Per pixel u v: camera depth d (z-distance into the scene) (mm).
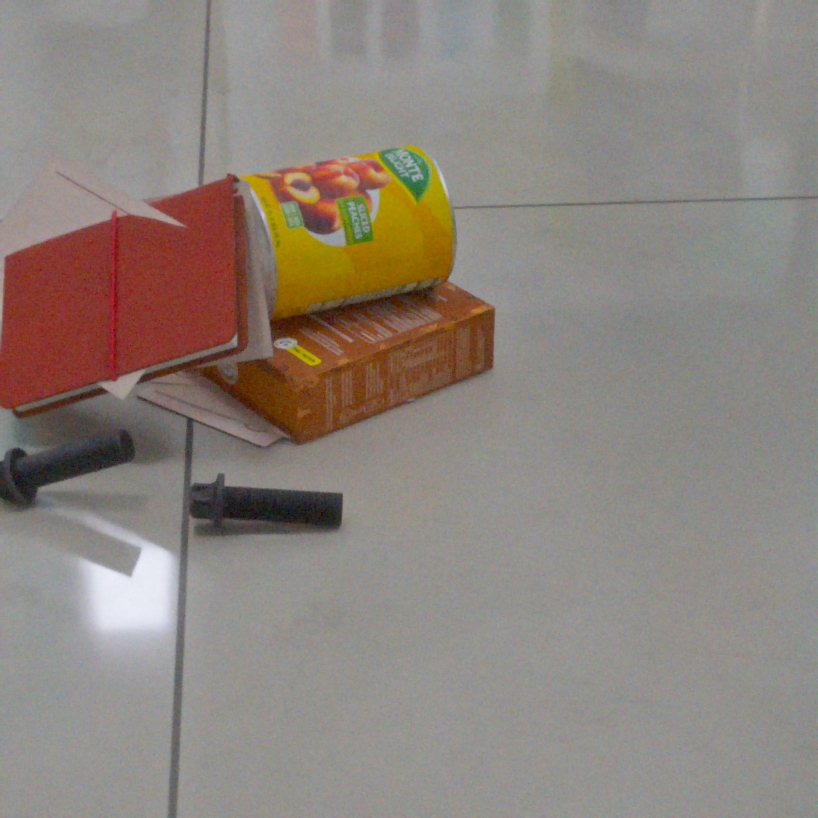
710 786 722
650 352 1020
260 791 719
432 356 970
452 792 719
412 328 964
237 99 1341
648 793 719
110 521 877
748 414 963
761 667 785
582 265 1112
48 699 766
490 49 1432
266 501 862
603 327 1045
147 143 1270
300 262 931
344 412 946
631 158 1250
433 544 862
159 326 904
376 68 1396
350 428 950
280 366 929
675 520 879
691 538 867
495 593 829
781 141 1276
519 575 841
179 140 1275
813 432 948
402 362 958
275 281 929
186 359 900
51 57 1414
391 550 858
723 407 969
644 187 1210
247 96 1346
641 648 796
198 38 1451
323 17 1494
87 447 871
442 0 1531
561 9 1513
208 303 896
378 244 947
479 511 886
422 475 913
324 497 866
